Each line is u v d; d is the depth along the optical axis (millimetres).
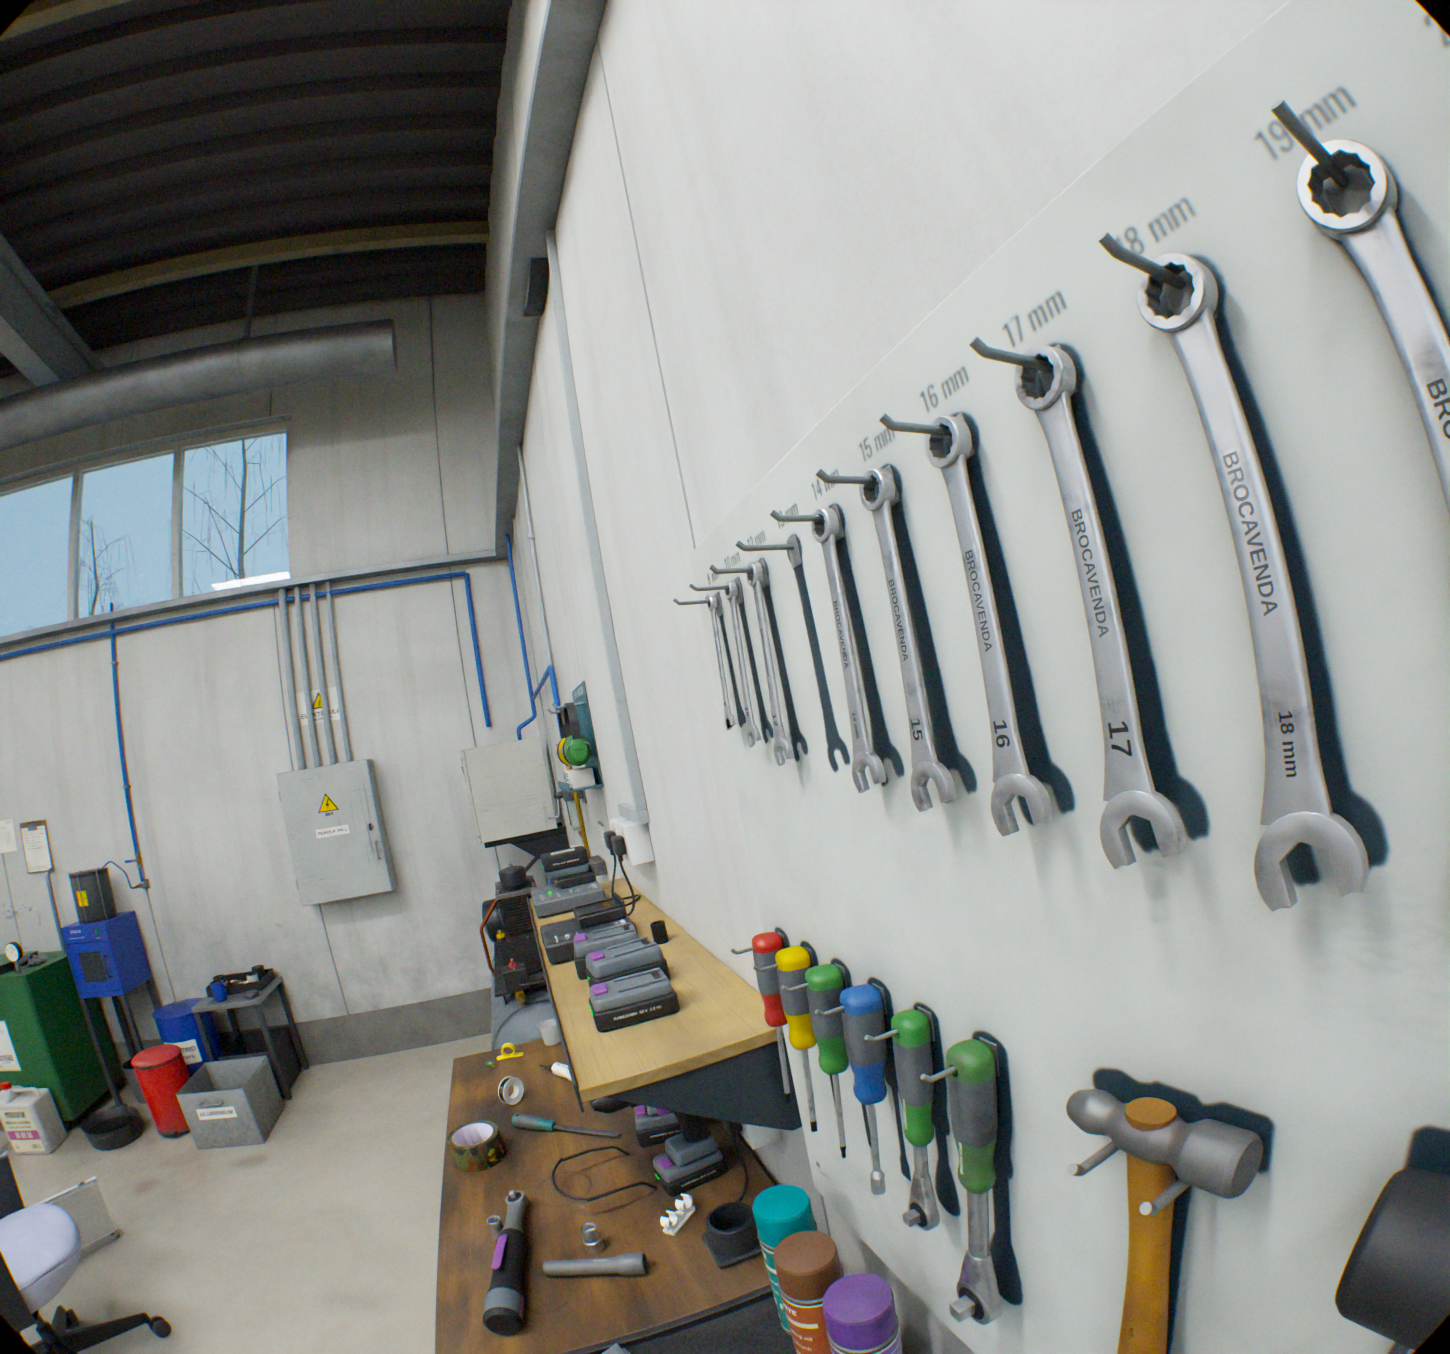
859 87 342
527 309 1626
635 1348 543
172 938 2990
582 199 1092
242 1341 1053
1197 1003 216
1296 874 176
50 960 2407
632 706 1269
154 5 1250
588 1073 669
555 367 1574
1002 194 273
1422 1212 87
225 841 3210
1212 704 207
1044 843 300
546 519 2097
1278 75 114
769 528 532
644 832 1312
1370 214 102
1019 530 287
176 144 2019
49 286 2379
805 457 458
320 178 2616
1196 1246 198
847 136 369
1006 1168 338
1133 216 188
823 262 434
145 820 3033
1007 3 218
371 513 3760
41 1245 760
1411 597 132
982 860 346
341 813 3329
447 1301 646
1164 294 188
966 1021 372
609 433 1119
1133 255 166
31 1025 2042
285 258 2986
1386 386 125
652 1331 563
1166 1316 192
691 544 804
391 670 3701
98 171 1874
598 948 1001
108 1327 829
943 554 341
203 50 1600
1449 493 106
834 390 458
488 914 2869
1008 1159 336
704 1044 706
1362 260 111
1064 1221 286
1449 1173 100
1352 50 88
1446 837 124
